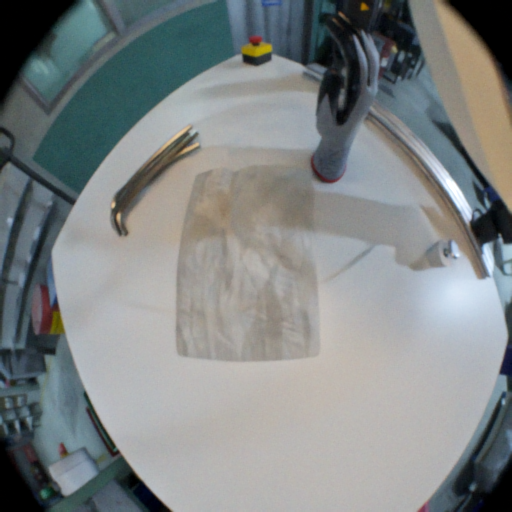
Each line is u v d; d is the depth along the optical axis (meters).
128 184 0.267
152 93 0.741
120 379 0.236
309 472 0.194
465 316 0.209
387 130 0.276
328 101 0.122
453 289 0.222
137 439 0.214
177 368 0.237
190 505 0.184
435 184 0.249
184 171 0.294
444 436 0.165
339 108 0.152
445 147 1.130
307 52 1.188
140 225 0.282
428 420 0.184
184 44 0.595
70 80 0.249
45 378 0.962
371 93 0.120
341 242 0.253
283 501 0.183
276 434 0.212
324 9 0.687
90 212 0.307
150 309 0.254
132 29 0.303
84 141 0.582
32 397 0.747
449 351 0.203
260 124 0.302
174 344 0.243
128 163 0.318
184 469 0.203
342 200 0.264
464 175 1.056
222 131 0.305
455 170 1.070
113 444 0.608
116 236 0.284
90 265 0.280
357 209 0.260
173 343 0.243
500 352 0.164
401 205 0.257
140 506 0.264
